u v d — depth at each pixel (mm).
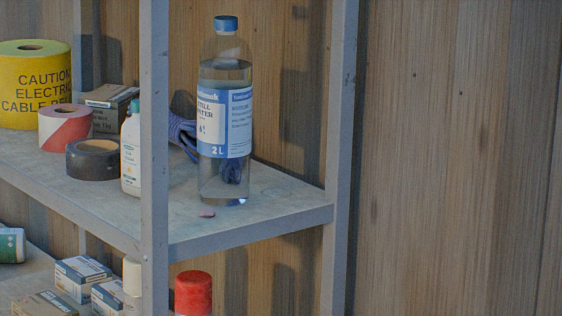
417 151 1982
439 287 1993
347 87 2018
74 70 2858
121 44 2667
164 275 1882
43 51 2435
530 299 1836
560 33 1705
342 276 2129
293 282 2313
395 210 2054
